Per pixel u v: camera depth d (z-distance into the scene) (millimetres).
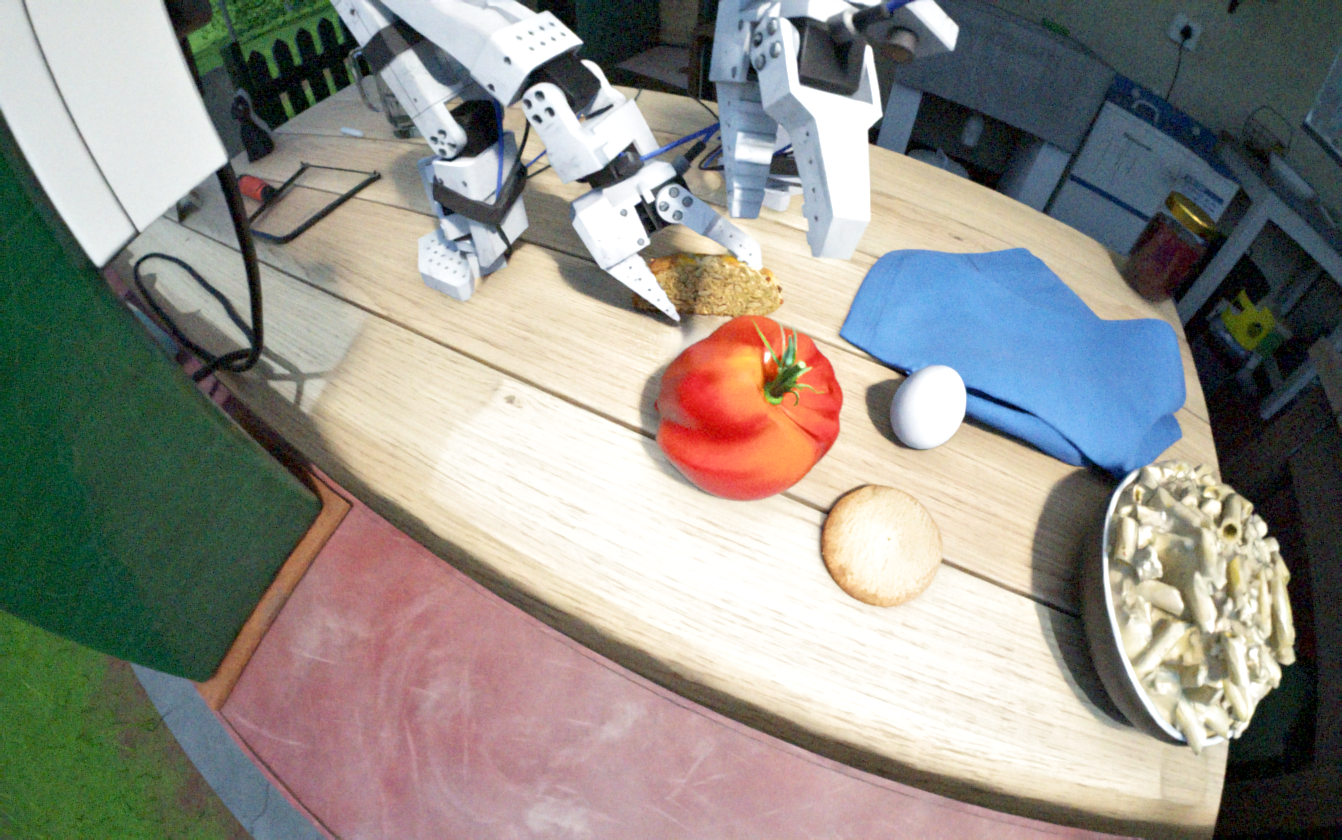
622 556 252
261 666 146
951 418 253
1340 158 686
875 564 240
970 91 1251
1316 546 251
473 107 255
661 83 1450
